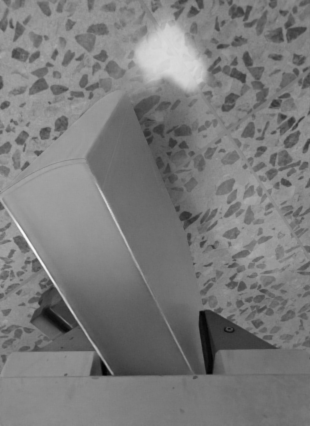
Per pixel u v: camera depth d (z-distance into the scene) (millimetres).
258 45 236
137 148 186
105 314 98
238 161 272
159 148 266
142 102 251
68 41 233
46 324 290
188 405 79
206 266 316
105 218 85
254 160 272
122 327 101
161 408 78
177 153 269
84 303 96
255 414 77
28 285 321
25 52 235
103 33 231
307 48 238
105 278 93
